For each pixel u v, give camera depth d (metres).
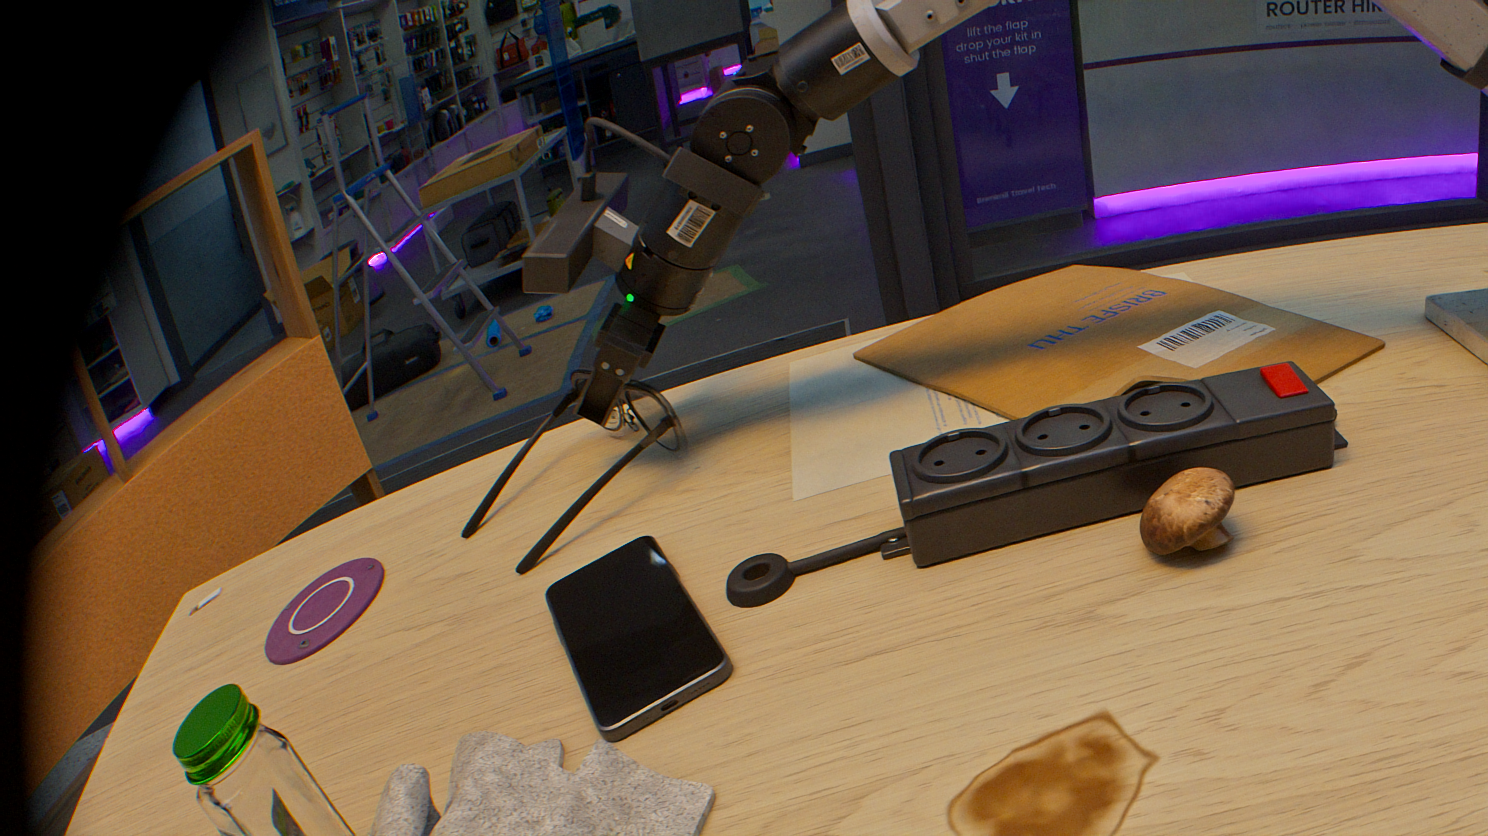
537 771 0.396
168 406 4.254
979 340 0.701
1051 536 0.530
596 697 0.441
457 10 6.690
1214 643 0.466
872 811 0.401
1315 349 0.668
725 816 0.400
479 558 0.555
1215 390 0.552
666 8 4.676
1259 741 0.423
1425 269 0.782
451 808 0.355
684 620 0.479
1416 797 0.400
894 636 0.478
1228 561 0.509
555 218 0.496
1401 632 0.468
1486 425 0.599
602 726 0.427
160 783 0.413
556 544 0.558
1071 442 0.518
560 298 3.812
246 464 0.792
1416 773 0.409
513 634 0.495
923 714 0.440
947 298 2.362
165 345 4.199
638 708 0.435
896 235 2.089
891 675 0.458
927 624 0.483
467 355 2.914
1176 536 0.489
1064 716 0.436
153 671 0.498
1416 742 0.420
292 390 0.824
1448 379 0.642
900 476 0.504
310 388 0.847
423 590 0.535
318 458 0.887
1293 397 0.544
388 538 0.589
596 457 0.635
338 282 2.541
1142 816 0.397
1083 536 0.528
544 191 5.878
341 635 0.508
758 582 0.499
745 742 0.430
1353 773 0.410
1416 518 0.531
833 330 3.105
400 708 0.454
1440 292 0.747
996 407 0.622
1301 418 0.539
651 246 0.520
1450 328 0.683
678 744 0.430
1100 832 0.392
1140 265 2.530
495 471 0.640
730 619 0.493
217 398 0.763
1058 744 0.425
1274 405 0.538
